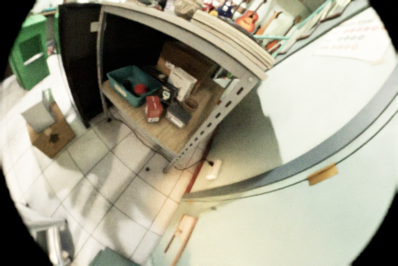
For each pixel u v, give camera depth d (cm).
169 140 56.6
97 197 42.2
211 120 33.9
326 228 5.1
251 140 51.1
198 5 19.7
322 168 13.1
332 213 6.1
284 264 5.4
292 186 17.9
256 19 129.9
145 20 21.6
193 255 21.0
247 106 90.8
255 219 19.6
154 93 64.9
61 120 34.8
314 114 23.0
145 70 72.3
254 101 82.2
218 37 20.3
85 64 42.1
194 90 92.1
